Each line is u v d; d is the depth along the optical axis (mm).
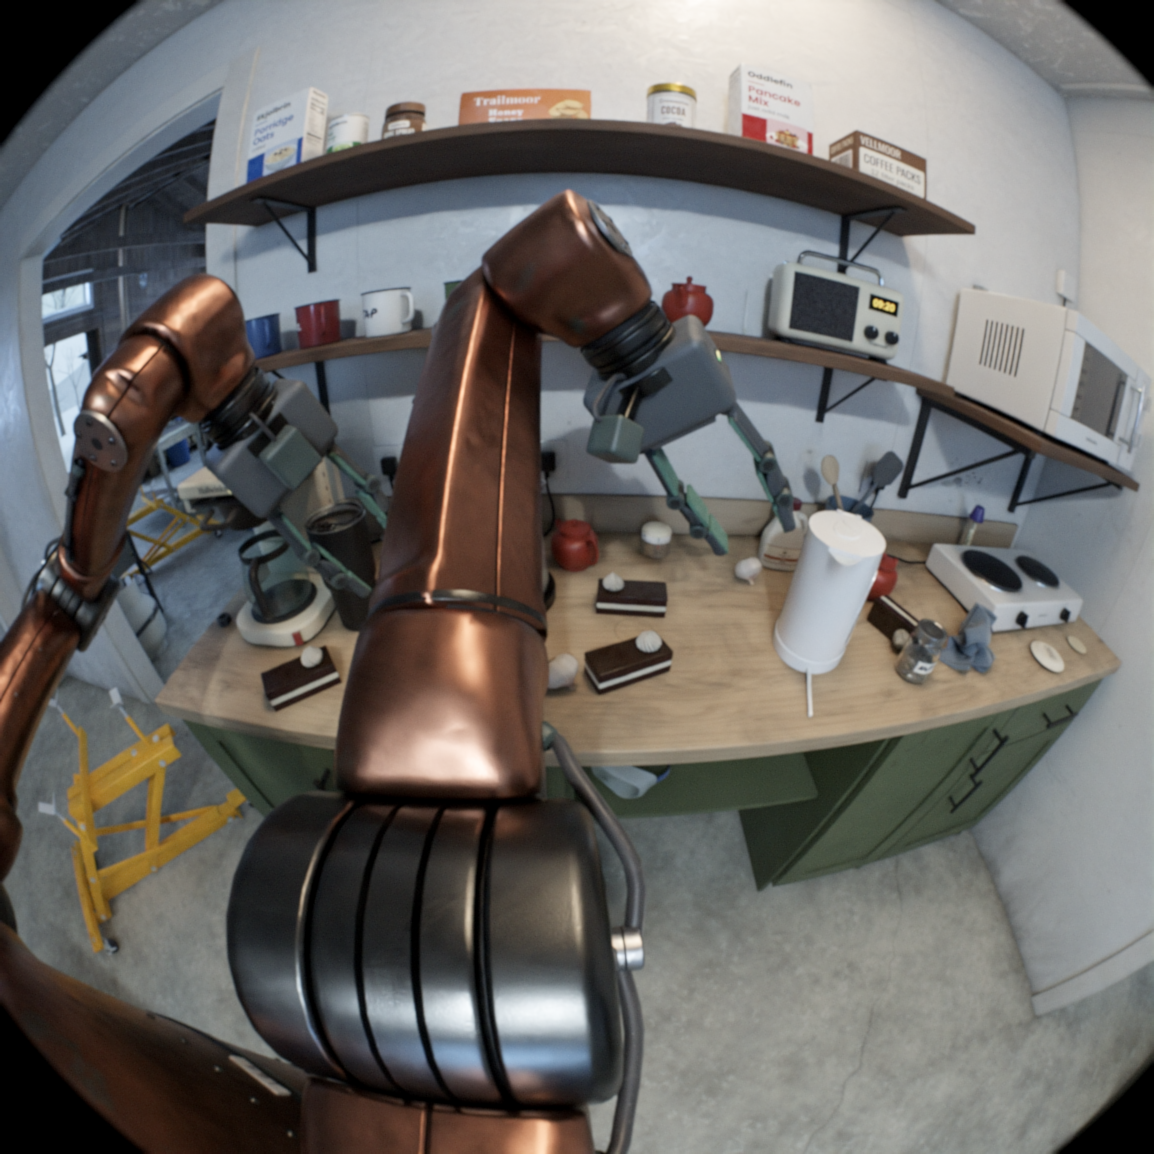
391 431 898
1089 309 613
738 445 952
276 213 550
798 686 653
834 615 607
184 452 4482
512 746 122
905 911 962
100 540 205
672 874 1176
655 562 941
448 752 116
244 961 54
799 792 883
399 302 616
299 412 272
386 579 155
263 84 363
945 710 591
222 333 197
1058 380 487
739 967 908
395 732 116
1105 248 445
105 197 1264
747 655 712
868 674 671
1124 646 647
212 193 499
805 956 908
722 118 553
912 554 1030
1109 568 718
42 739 977
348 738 116
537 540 204
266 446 256
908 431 927
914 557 1017
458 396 190
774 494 358
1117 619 682
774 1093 553
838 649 654
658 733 581
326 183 482
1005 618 732
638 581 807
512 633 144
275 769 645
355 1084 51
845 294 634
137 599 1538
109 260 2382
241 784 679
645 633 659
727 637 749
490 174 609
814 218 668
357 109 482
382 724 117
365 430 890
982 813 1019
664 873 1180
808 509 1024
